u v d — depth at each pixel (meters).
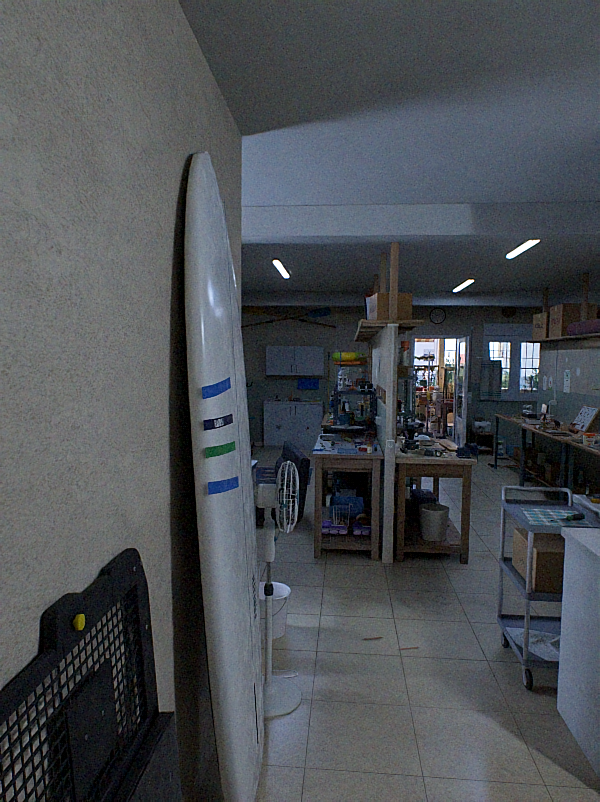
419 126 2.779
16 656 0.979
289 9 1.859
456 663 3.224
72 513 1.172
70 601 1.100
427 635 3.549
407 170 3.426
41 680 0.992
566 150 3.076
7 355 0.938
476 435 10.280
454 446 5.269
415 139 2.943
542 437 8.712
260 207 4.248
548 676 3.101
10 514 0.954
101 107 1.275
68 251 1.136
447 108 2.578
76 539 1.192
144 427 1.583
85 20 1.191
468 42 2.041
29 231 0.996
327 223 4.215
